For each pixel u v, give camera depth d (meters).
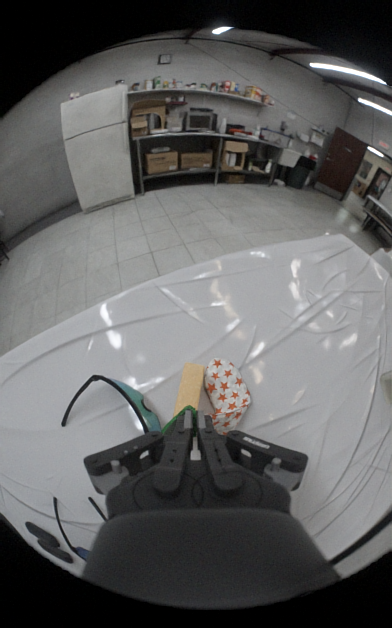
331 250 0.461
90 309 0.276
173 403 0.234
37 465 0.126
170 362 0.263
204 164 2.012
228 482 0.053
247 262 0.375
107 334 0.268
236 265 0.367
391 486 0.124
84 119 0.641
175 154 1.687
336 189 3.127
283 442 0.216
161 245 1.468
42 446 0.151
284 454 0.077
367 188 4.792
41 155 0.895
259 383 0.261
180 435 0.103
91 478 0.053
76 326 0.260
